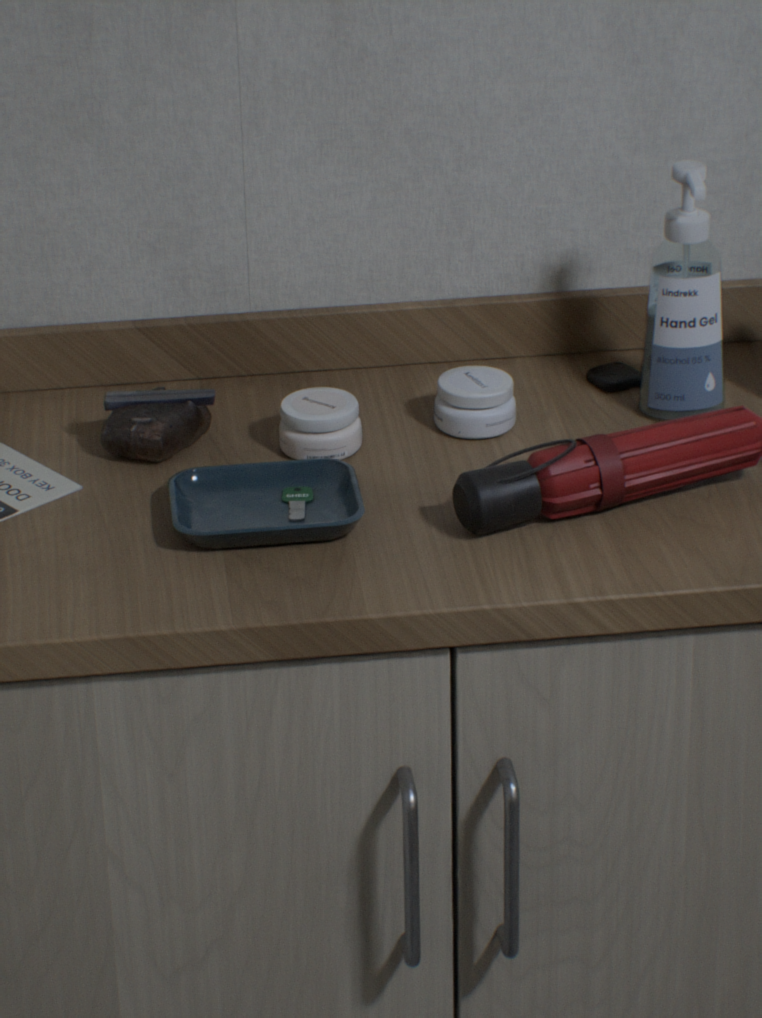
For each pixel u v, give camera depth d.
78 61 1.959
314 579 1.777
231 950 1.852
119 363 2.057
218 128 1.996
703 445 1.852
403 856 1.793
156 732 1.763
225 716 1.764
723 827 1.852
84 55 1.958
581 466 1.824
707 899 1.880
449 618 1.740
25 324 2.050
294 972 1.867
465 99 2.008
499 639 1.751
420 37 1.981
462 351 2.086
